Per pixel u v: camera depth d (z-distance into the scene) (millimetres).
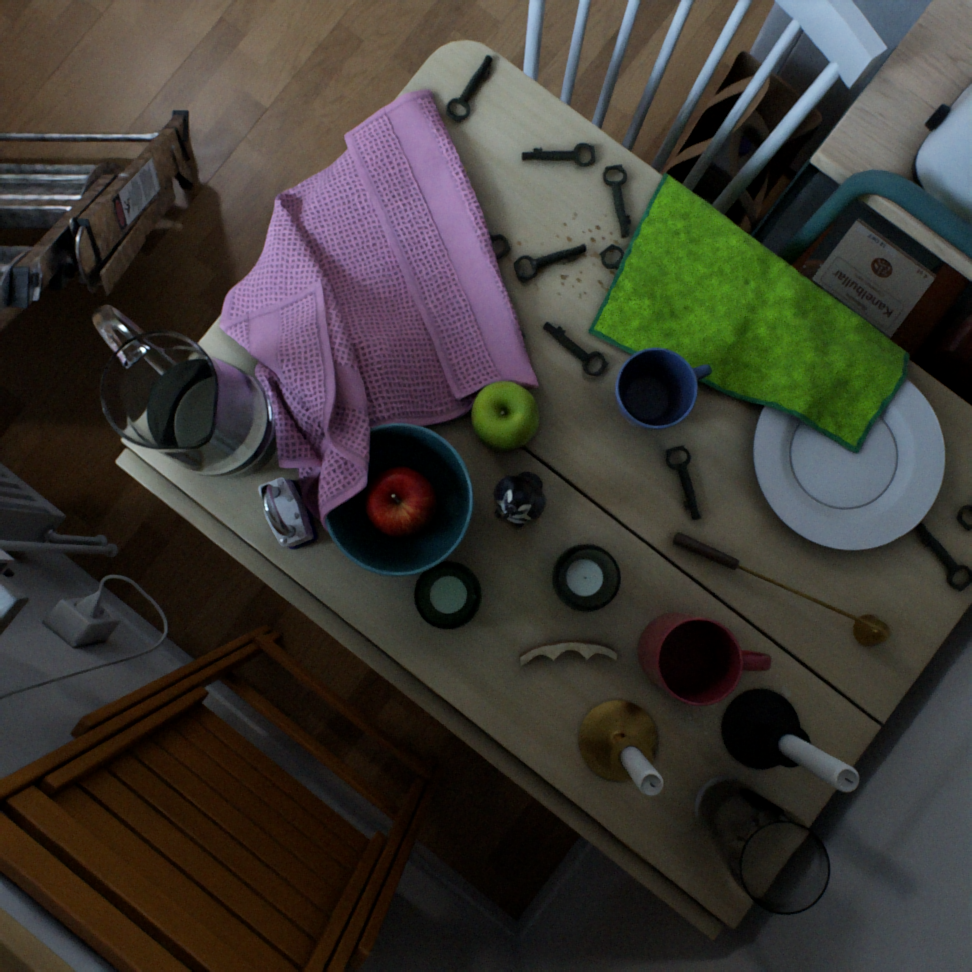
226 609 1609
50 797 862
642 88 1677
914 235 833
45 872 765
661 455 880
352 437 804
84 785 917
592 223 899
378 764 1585
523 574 871
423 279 889
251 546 903
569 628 867
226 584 1612
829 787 853
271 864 1014
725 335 875
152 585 1613
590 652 853
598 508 876
